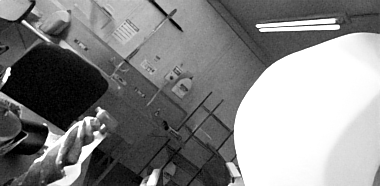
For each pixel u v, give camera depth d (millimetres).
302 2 1958
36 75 1397
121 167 3005
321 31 2087
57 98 1510
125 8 2800
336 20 1691
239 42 3384
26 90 1419
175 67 3003
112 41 2793
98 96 1608
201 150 3379
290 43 2696
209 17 3181
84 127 497
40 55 1354
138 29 2876
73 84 1503
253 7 2648
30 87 1420
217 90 3353
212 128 3398
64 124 1596
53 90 1477
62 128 1602
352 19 1703
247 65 3476
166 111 3065
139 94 2917
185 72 3156
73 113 1592
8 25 509
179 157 3273
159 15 2948
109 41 2780
